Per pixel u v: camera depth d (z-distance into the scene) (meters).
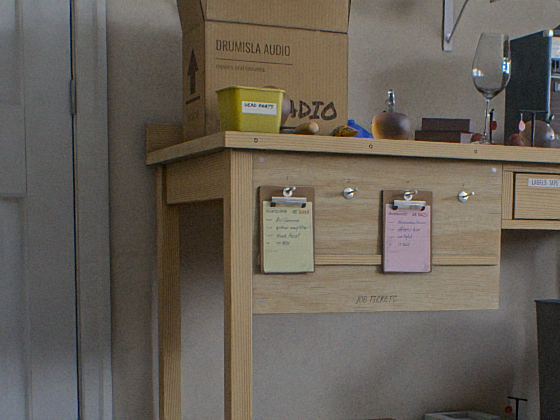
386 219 2.146
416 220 2.173
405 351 2.868
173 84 2.533
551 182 2.299
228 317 2.050
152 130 2.487
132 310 2.555
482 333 2.959
